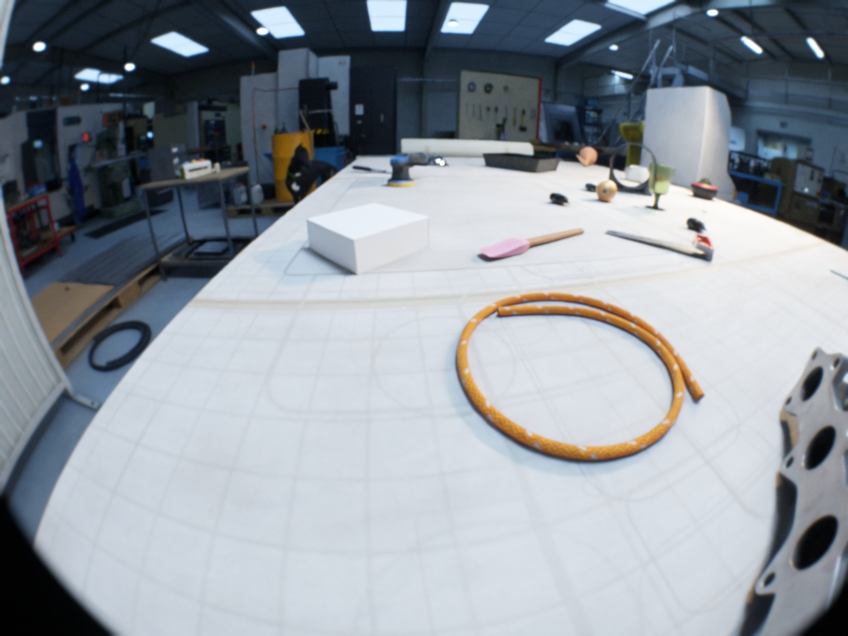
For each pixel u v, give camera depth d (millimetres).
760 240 649
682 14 5370
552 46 10503
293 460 155
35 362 364
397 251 483
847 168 2782
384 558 103
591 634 52
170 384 184
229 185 3513
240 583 64
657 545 94
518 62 12042
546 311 343
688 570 70
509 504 140
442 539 118
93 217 3347
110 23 3348
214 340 255
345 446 175
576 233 621
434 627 66
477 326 323
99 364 820
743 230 743
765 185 2654
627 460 160
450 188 1077
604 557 97
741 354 242
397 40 9993
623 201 1016
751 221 879
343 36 9140
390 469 162
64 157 2389
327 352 268
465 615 73
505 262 487
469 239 584
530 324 328
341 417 199
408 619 70
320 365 250
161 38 5531
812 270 436
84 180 3013
